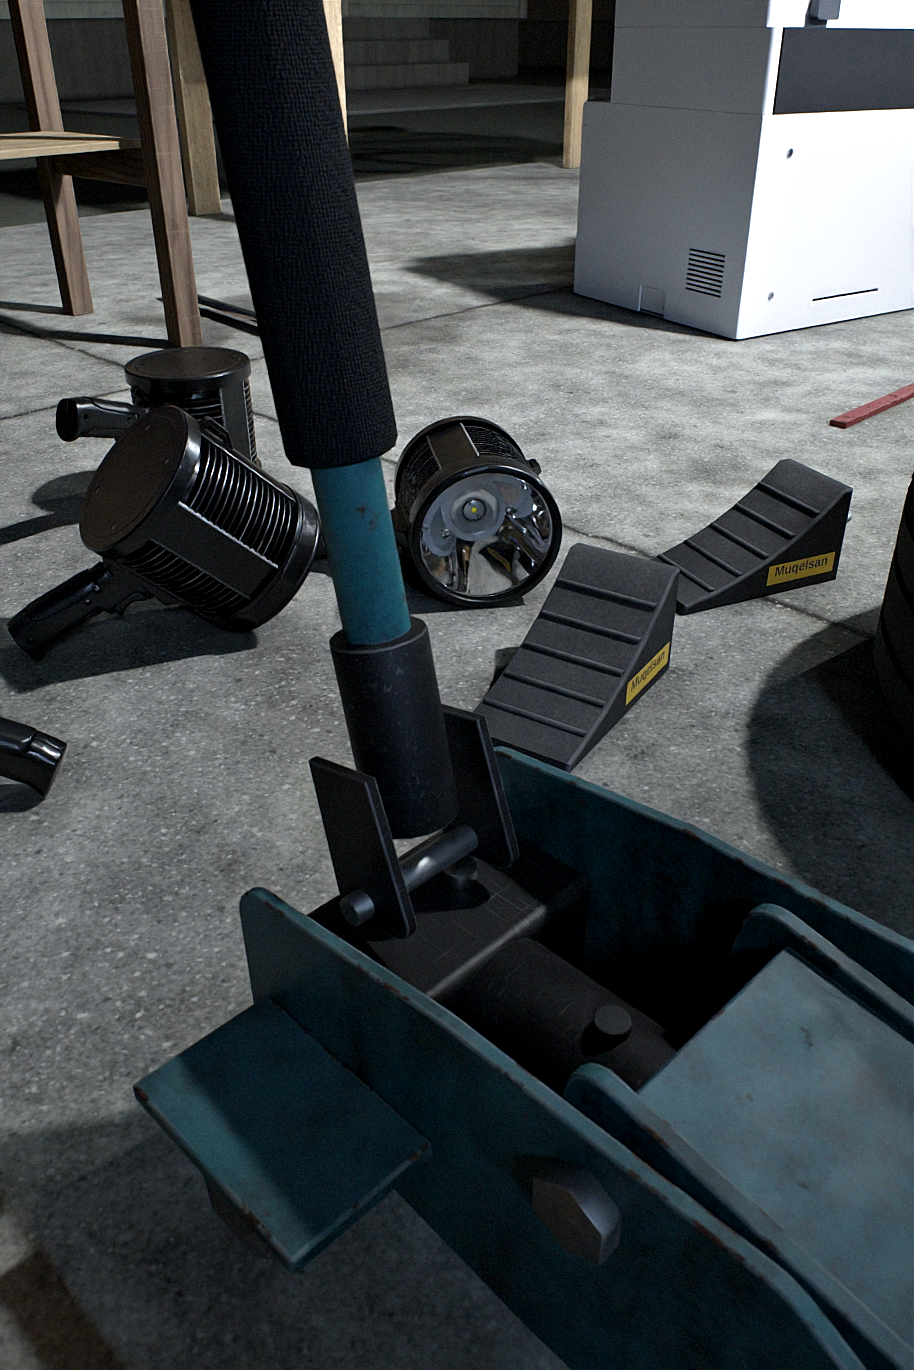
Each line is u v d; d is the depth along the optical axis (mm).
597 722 810
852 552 1119
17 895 681
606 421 1490
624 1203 342
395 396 1594
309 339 390
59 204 1959
